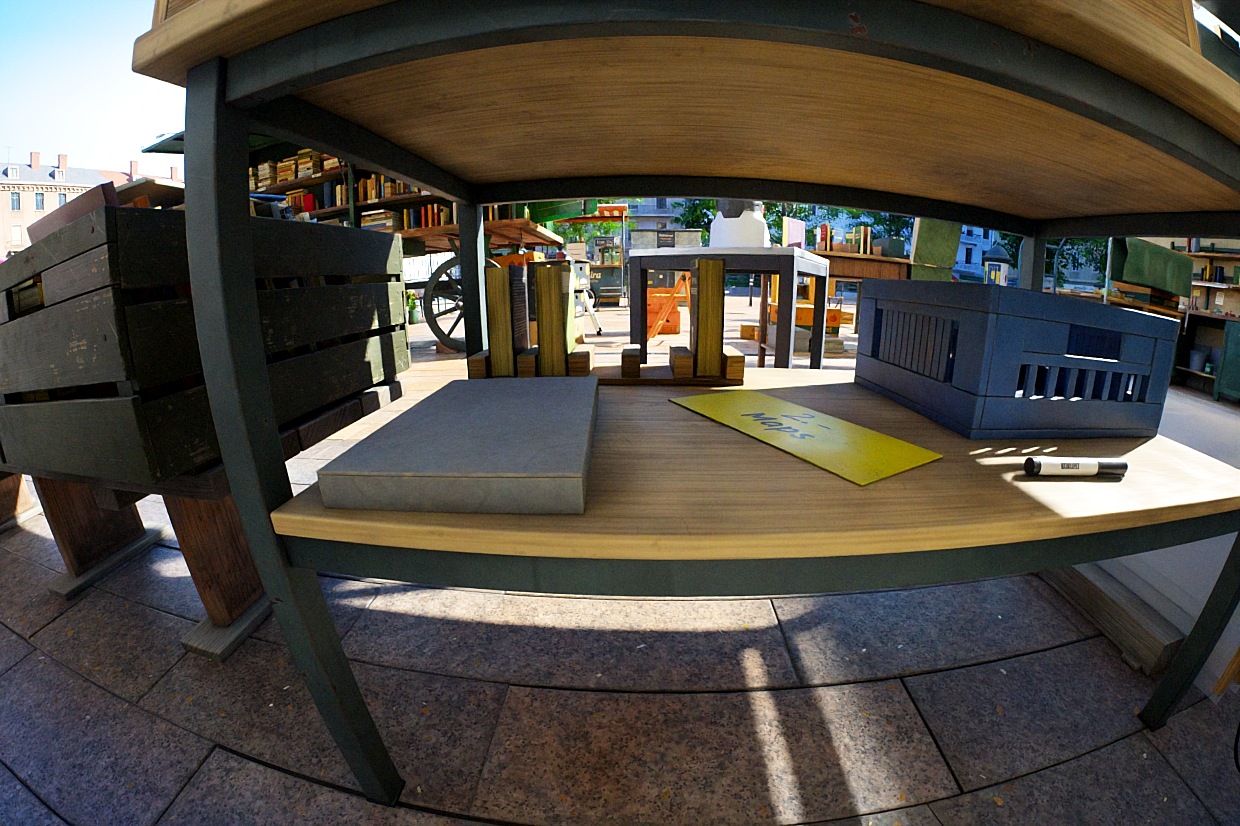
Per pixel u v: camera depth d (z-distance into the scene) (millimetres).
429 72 301
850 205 700
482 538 290
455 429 392
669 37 267
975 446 413
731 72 319
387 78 299
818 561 289
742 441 443
